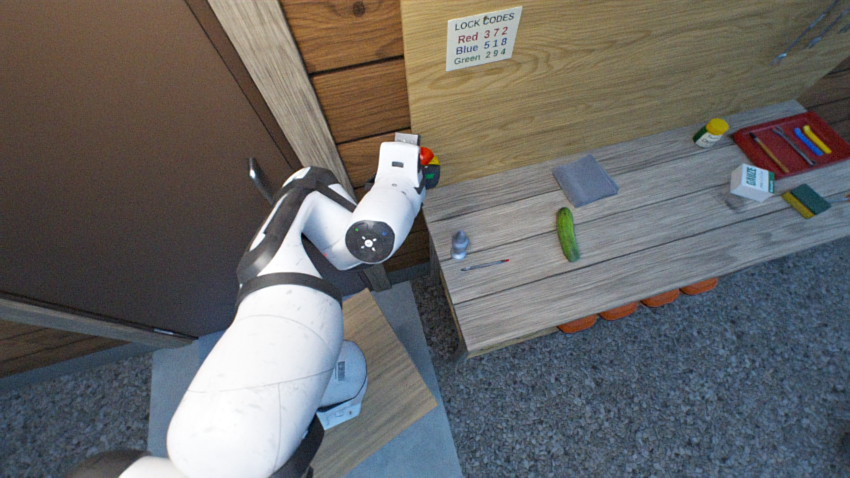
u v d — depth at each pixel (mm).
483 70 699
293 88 616
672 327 1725
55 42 476
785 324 1726
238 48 529
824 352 1666
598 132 1029
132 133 630
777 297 1786
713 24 767
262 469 242
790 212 1005
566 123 943
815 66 1044
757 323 1729
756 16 783
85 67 513
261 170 807
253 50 538
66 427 1557
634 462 1479
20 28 451
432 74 672
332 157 803
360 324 946
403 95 725
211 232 968
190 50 533
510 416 1560
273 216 416
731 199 1026
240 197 871
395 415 849
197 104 616
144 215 830
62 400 1606
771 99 1151
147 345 1606
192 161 726
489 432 1533
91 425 1560
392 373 891
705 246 960
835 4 822
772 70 998
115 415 1576
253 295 334
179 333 1591
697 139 1102
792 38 891
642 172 1071
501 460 1487
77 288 1027
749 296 1790
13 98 523
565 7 624
